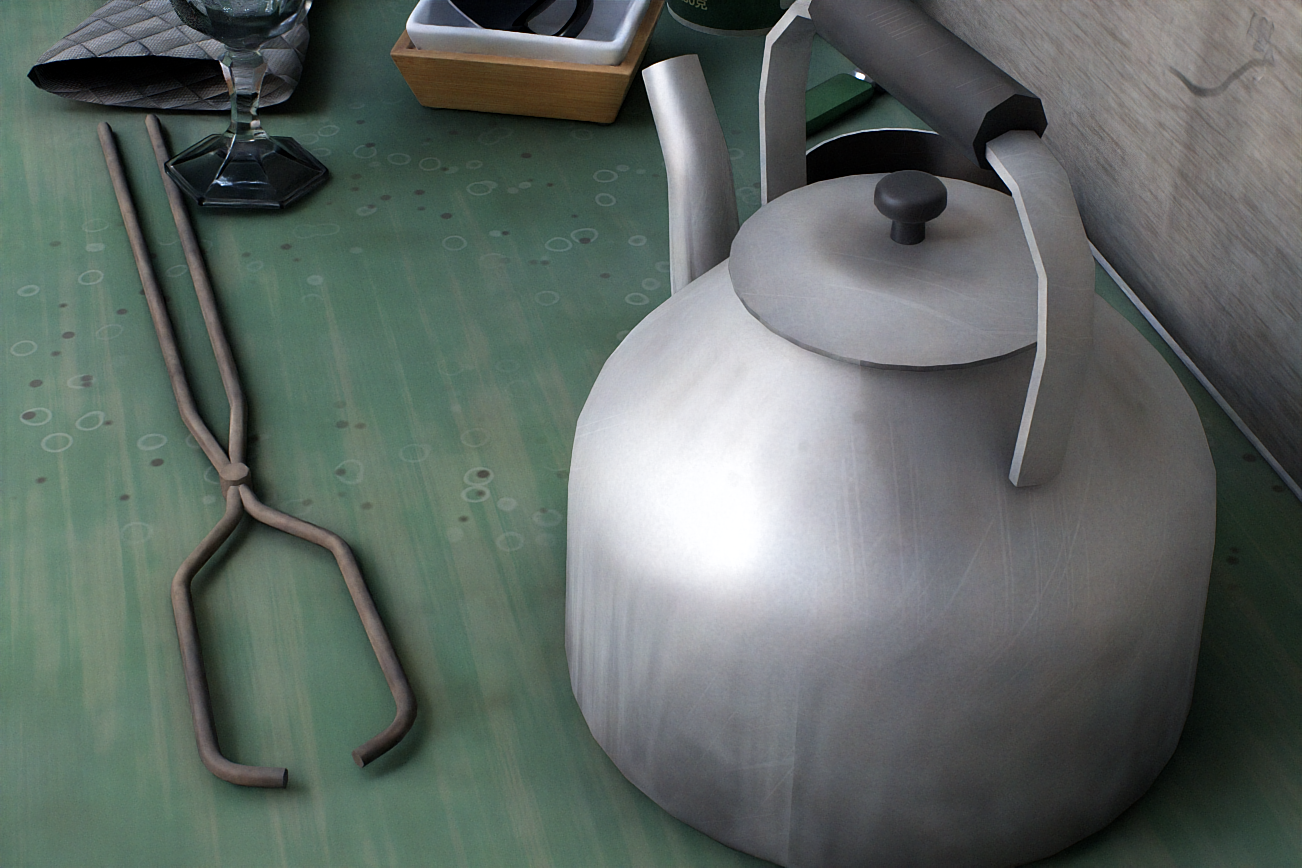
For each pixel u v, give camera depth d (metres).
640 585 0.598
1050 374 0.536
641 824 0.642
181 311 0.877
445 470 0.787
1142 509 0.586
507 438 0.803
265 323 0.869
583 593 0.640
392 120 1.013
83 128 1.009
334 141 0.997
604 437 0.625
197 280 0.883
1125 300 0.878
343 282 0.895
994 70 0.538
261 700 0.687
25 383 0.836
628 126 1.007
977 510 0.566
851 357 0.565
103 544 0.753
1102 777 0.614
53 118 1.017
